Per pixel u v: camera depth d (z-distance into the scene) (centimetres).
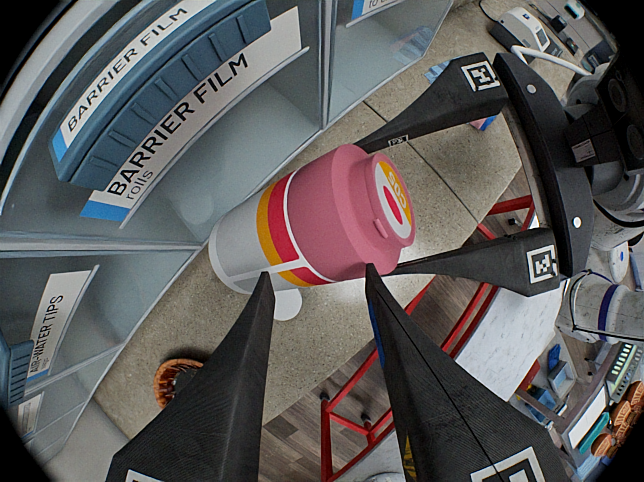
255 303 9.2
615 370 47.4
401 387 6.1
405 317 7.9
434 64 49.3
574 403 141.3
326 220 11.4
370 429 120.5
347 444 139.1
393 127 13.4
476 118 12.8
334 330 48.7
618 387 49.0
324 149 48.9
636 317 23.7
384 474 62.6
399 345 6.9
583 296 41.9
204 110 10.9
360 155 14.3
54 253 7.9
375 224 11.4
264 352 8.9
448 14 49.5
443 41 49.4
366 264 11.2
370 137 14.1
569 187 8.7
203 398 5.5
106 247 11.8
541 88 8.4
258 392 7.3
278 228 13.4
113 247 12.4
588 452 50.4
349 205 11.8
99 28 10.0
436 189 49.0
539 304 64.4
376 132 13.9
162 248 18.5
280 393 48.5
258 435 6.4
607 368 51.0
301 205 12.2
